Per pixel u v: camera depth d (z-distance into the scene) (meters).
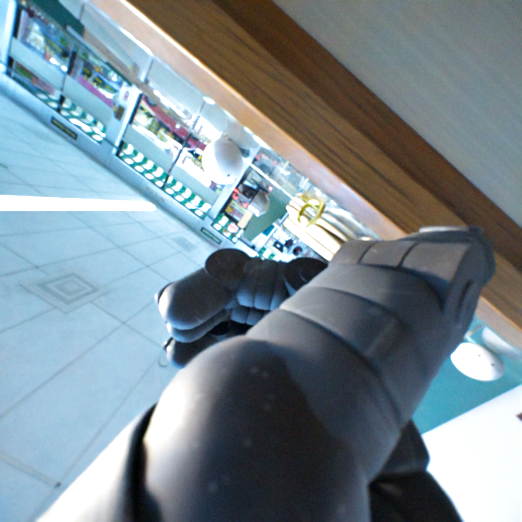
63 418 1.413
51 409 1.411
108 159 5.909
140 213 4.869
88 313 2.119
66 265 2.419
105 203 4.053
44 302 1.938
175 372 2.197
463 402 1.052
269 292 0.063
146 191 6.083
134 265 3.196
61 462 1.259
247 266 0.066
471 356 0.223
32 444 1.245
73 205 3.343
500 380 0.982
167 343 0.088
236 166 0.185
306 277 0.063
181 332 0.073
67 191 3.683
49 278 2.144
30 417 1.325
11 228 2.356
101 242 3.145
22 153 3.760
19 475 1.135
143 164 7.210
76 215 3.292
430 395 1.063
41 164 3.865
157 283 3.195
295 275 0.064
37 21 2.681
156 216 5.336
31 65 5.442
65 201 3.290
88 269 2.575
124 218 4.193
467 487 0.922
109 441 1.463
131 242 3.654
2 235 2.213
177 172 5.887
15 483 1.109
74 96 5.564
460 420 1.075
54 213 3.008
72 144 5.714
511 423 0.932
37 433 1.291
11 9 5.034
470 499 0.895
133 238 3.801
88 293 2.285
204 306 0.060
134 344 2.161
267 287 0.063
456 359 0.235
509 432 0.921
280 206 2.055
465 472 0.953
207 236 6.314
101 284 2.515
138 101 5.449
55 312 1.928
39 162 3.877
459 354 0.233
